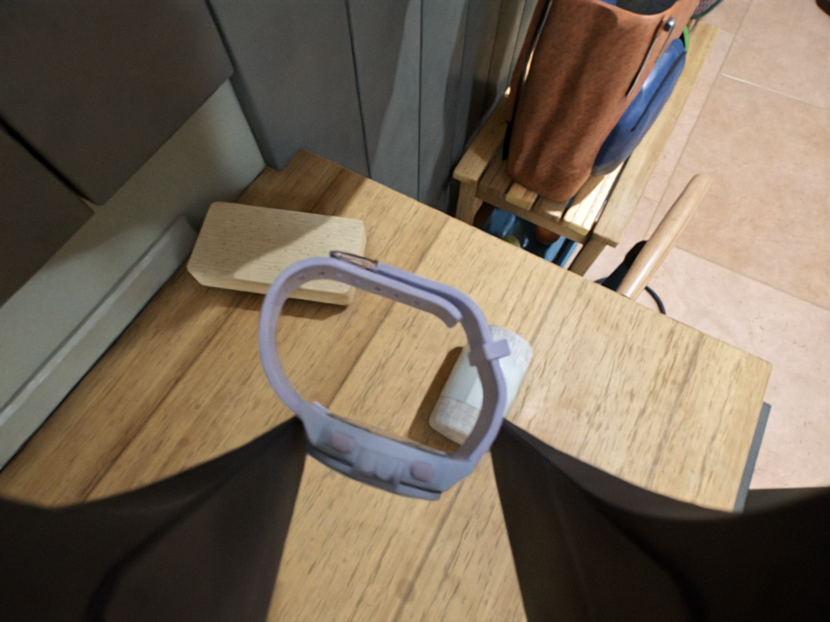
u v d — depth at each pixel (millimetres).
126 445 309
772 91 1488
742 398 315
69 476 303
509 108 744
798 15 1616
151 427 314
